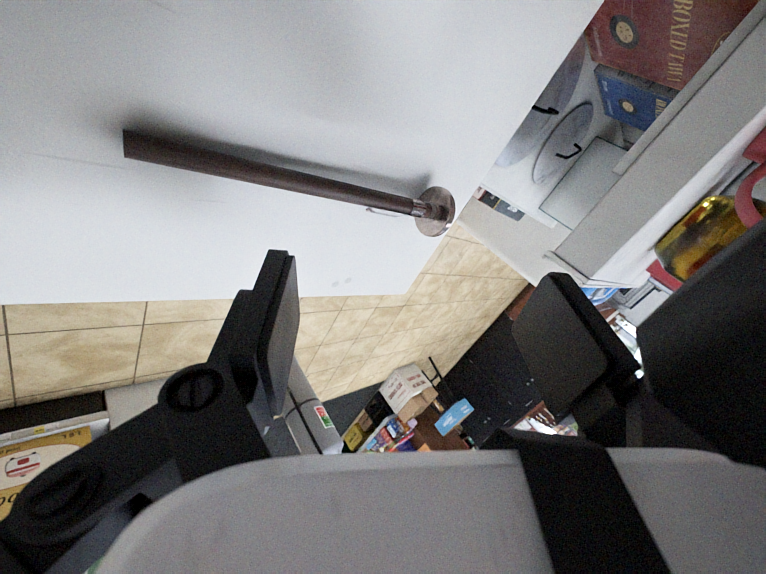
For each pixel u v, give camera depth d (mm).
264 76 95
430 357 3593
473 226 1672
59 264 97
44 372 1000
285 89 101
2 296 94
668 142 165
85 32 70
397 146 144
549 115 694
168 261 117
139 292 118
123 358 1141
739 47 148
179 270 122
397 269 218
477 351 4445
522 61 154
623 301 3478
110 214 96
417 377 3205
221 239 123
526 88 169
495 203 1123
